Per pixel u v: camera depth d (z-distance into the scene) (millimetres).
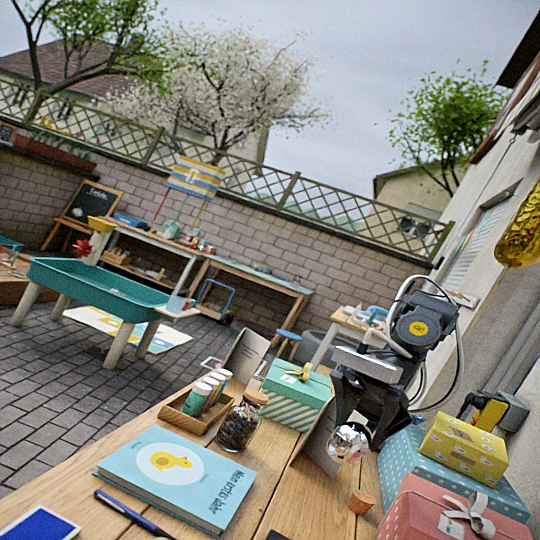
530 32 7796
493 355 2300
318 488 892
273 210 5538
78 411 2332
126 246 6005
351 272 5381
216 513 681
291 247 5534
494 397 1254
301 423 1128
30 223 5439
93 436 2164
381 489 969
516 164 3654
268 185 5704
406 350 727
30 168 5006
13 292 3447
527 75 6648
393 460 997
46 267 3003
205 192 3627
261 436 1029
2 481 1676
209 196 3713
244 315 5665
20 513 575
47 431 2071
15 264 3863
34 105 6396
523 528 750
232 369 1367
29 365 2636
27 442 1944
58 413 2249
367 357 692
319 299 5464
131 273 5992
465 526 692
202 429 926
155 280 5431
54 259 3266
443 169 12714
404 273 5253
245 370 1332
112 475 695
